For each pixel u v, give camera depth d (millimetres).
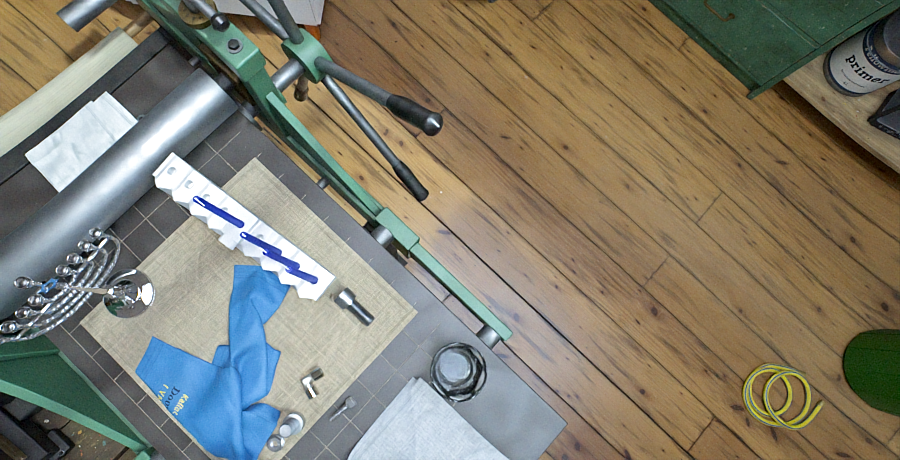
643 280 1738
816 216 1818
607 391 1669
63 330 782
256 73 700
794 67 1639
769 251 1784
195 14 646
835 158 1860
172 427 770
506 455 795
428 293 828
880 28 1586
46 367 781
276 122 845
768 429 1682
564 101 1827
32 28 1745
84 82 1082
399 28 1832
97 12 911
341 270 824
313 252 826
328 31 1812
